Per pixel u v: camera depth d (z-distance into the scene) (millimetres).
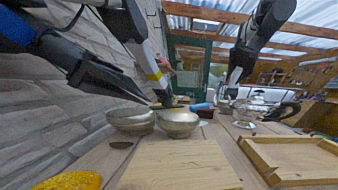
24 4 140
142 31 294
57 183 131
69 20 280
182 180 165
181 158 211
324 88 2621
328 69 2486
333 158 251
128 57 572
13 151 184
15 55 190
